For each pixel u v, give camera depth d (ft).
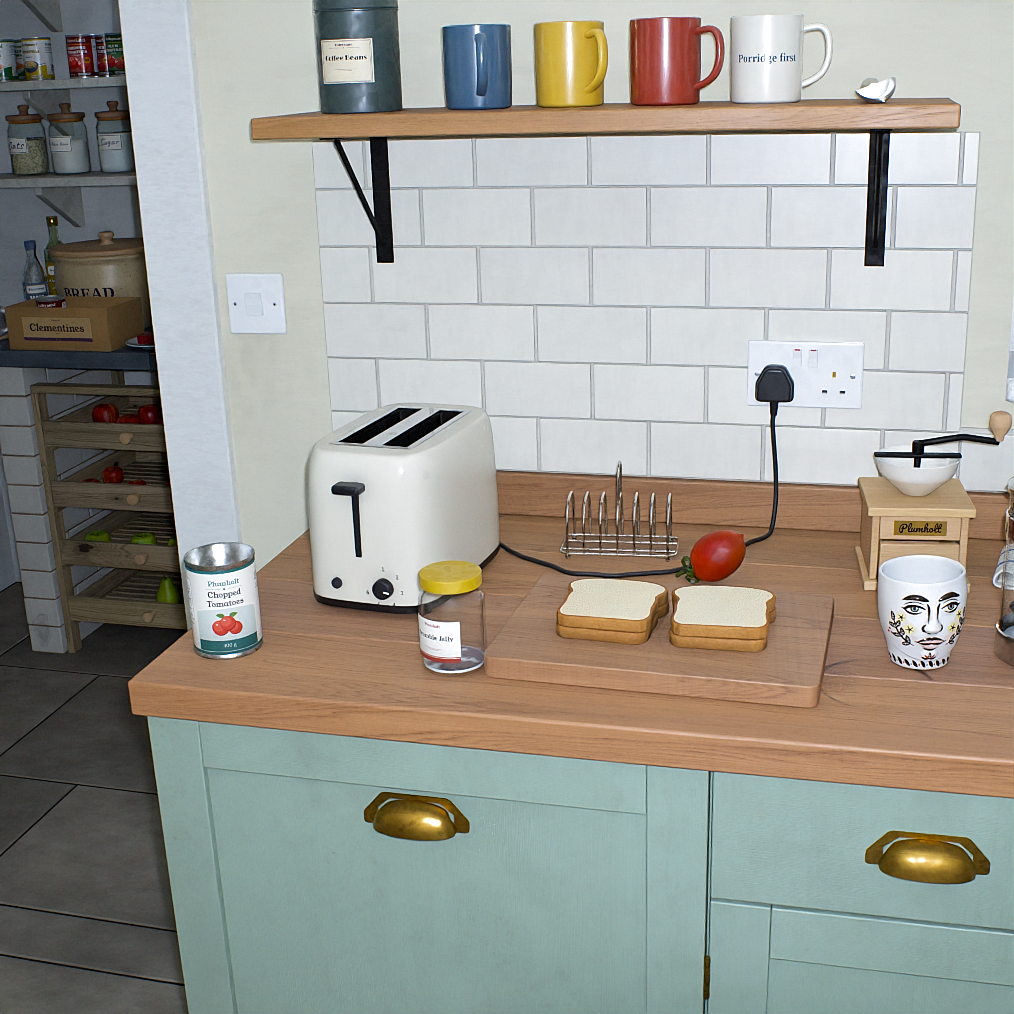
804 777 4.073
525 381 5.977
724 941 4.379
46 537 11.804
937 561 4.555
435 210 5.833
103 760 10.242
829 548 5.621
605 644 4.578
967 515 5.012
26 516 11.777
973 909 4.120
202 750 4.662
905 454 5.159
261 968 4.948
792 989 4.407
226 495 6.512
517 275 5.833
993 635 4.730
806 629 4.642
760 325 5.641
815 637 4.576
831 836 4.162
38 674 11.761
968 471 5.614
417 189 5.827
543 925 4.571
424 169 5.788
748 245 5.549
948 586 4.345
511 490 6.125
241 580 4.686
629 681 4.394
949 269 5.379
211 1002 5.026
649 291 5.713
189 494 6.562
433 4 5.592
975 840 4.046
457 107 5.189
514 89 5.621
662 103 4.984
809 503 5.798
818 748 4.031
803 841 4.192
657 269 5.675
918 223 5.354
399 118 5.012
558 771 4.332
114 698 11.265
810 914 4.269
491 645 4.599
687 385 5.799
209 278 6.177
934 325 5.463
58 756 10.320
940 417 5.573
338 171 5.887
